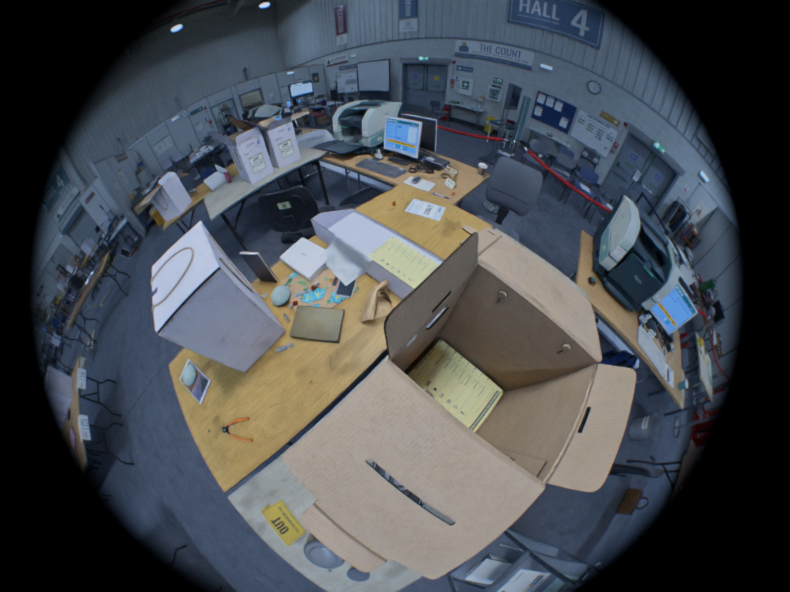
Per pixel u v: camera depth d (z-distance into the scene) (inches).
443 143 151.40
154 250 92.11
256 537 21.59
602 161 114.48
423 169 58.81
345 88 259.89
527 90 123.12
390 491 7.41
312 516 6.44
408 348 13.88
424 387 23.40
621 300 28.94
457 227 41.02
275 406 22.82
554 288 14.96
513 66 109.86
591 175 86.26
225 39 129.01
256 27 149.13
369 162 61.35
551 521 21.01
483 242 17.30
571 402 9.76
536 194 46.36
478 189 104.99
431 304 11.71
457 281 13.15
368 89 239.23
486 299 16.32
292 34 192.81
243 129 48.99
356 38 171.12
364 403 9.94
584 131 109.62
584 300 15.53
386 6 104.01
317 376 25.49
